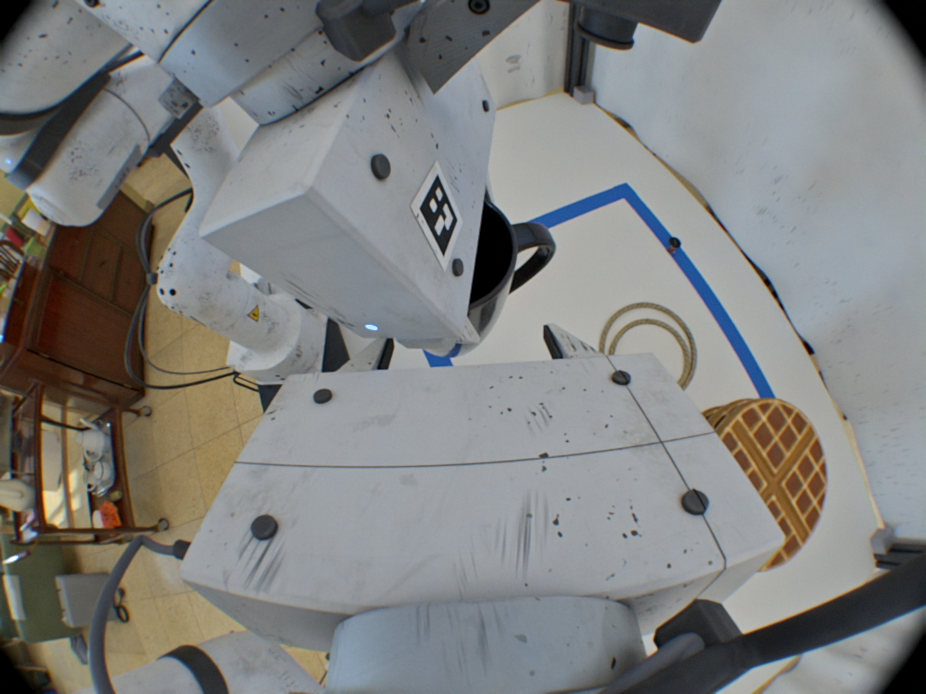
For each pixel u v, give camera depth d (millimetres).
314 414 96
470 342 173
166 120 183
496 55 630
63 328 1037
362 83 66
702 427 79
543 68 690
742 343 498
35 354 844
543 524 62
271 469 78
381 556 58
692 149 561
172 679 113
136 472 1385
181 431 1425
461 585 53
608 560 53
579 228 614
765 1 227
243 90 65
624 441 79
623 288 563
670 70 475
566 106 744
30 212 906
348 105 63
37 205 117
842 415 1007
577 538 58
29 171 94
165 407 1487
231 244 76
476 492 71
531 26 576
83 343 1151
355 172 67
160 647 1029
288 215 63
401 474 76
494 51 618
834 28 162
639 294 555
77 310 1152
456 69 76
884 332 295
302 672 196
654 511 61
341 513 67
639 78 580
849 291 341
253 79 62
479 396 100
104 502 1102
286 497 70
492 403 96
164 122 182
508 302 582
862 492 356
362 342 594
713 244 567
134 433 1466
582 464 74
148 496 1330
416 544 60
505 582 52
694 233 581
